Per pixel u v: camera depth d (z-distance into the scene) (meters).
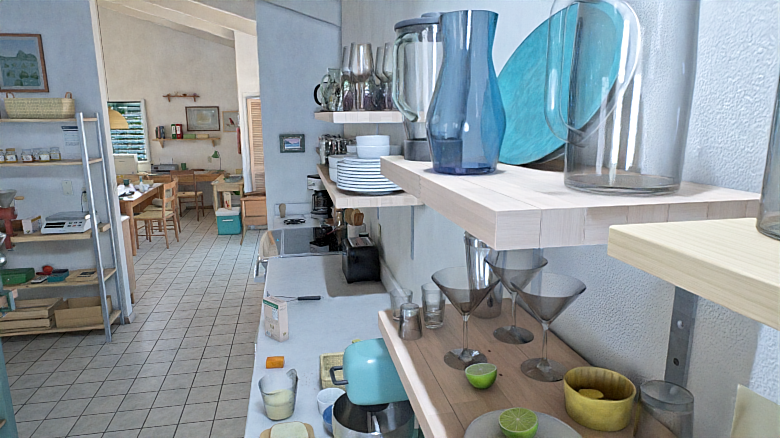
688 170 0.599
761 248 0.308
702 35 0.570
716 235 0.340
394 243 2.377
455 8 1.385
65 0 3.783
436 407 0.703
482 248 0.950
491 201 0.476
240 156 9.545
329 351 1.881
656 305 0.663
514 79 0.928
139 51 8.859
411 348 0.879
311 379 1.684
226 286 5.273
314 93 4.194
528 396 0.722
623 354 0.735
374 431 1.205
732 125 0.537
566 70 0.767
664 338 0.651
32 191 4.014
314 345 1.931
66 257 4.164
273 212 4.401
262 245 3.414
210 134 9.364
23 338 4.080
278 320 1.939
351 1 3.486
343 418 1.260
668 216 0.464
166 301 4.863
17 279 3.843
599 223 0.452
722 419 0.567
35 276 4.021
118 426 2.919
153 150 9.240
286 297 2.366
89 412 3.058
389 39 2.278
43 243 4.109
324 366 1.721
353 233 3.008
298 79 4.209
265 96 4.189
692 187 0.553
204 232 7.684
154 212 6.958
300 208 4.418
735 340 0.545
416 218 1.931
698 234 0.343
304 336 2.009
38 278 3.896
